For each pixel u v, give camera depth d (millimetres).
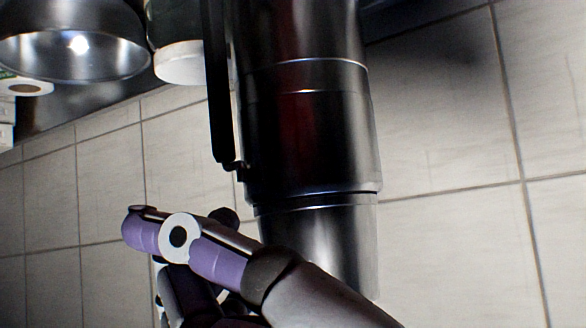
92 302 724
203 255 180
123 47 631
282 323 155
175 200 641
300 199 331
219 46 373
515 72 421
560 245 394
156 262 207
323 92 337
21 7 496
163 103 667
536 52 413
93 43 636
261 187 340
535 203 406
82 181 758
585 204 386
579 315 383
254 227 566
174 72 464
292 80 338
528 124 413
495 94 429
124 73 632
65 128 793
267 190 336
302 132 332
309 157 329
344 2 360
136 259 676
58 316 769
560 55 403
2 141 765
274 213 340
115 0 533
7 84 686
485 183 429
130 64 627
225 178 596
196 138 627
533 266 403
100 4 514
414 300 456
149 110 682
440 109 455
